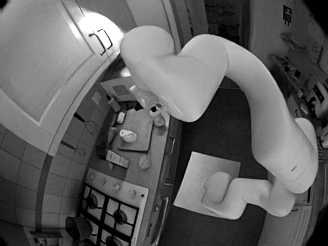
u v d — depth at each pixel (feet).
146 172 1.989
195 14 5.460
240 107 5.119
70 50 0.995
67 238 1.179
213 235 2.561
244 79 0.422
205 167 2.213
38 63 0.631
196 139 5.060
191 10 5.212
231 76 0.493
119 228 1.454
